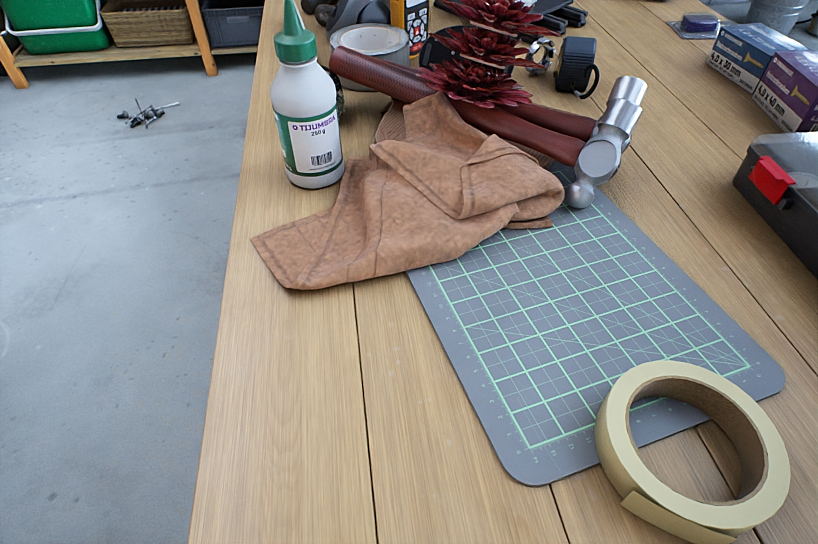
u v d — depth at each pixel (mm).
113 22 2266
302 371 366
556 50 745
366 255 417
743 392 321
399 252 417
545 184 450
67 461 1117
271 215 487
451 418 340
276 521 295
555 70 684
